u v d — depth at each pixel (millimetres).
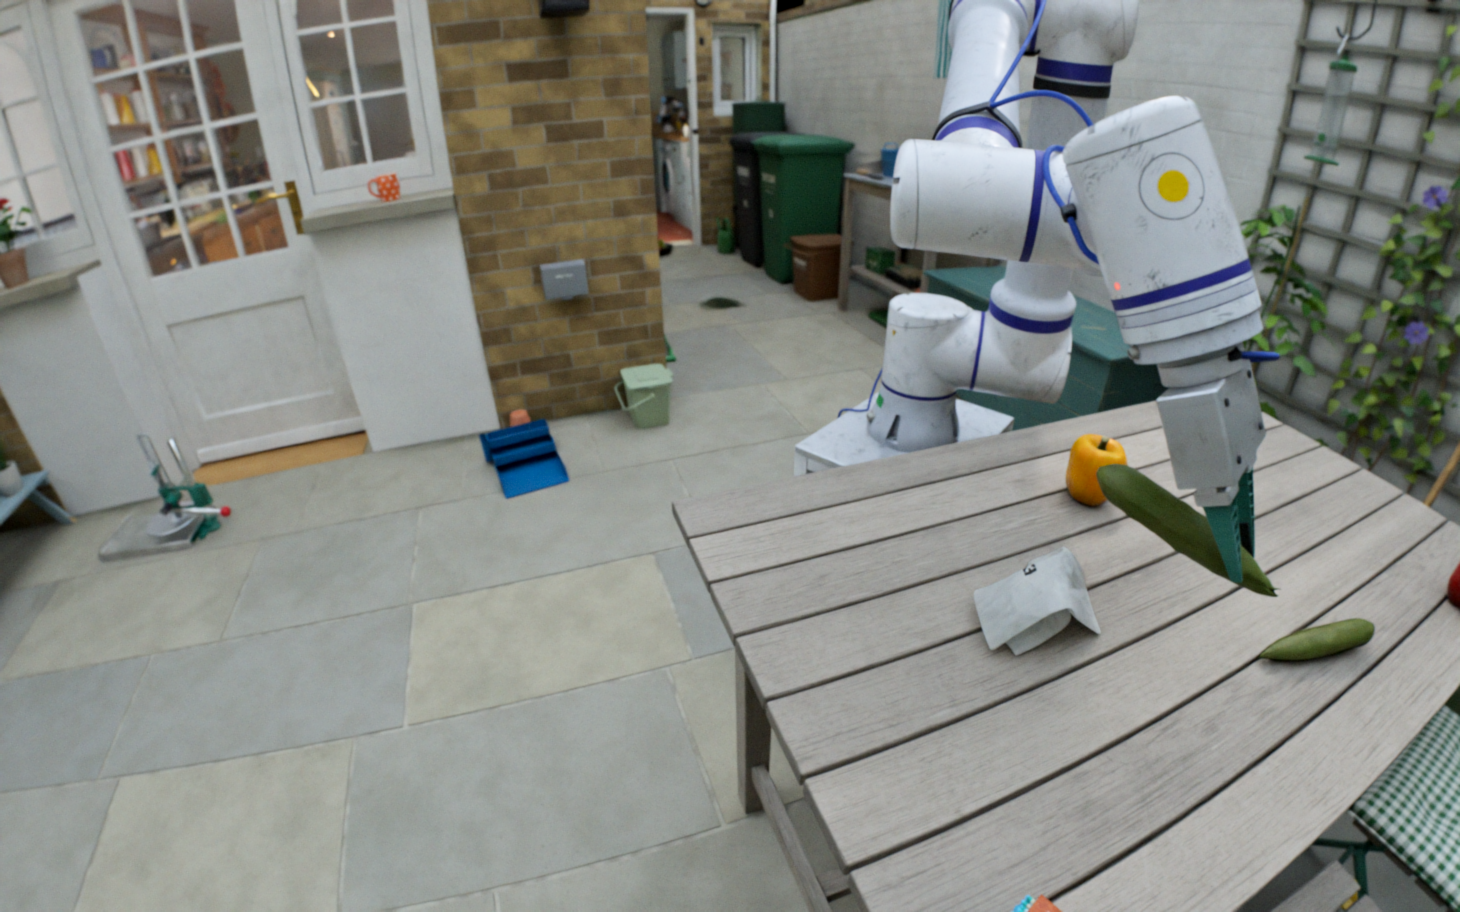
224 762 1223
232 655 1503
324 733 1319
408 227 2084
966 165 481
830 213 4181
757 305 3981
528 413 2613
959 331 1128
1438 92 1100
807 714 558
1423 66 1112
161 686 1387
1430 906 817
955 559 738
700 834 1160
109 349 1870
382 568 1839
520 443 2399
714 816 1191
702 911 1025
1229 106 1714
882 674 595
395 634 1605
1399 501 806
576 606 1711
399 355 2308
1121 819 446
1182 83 1851
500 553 1906
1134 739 510
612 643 1596
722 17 4575
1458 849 526
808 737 537
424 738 1330
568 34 1918
